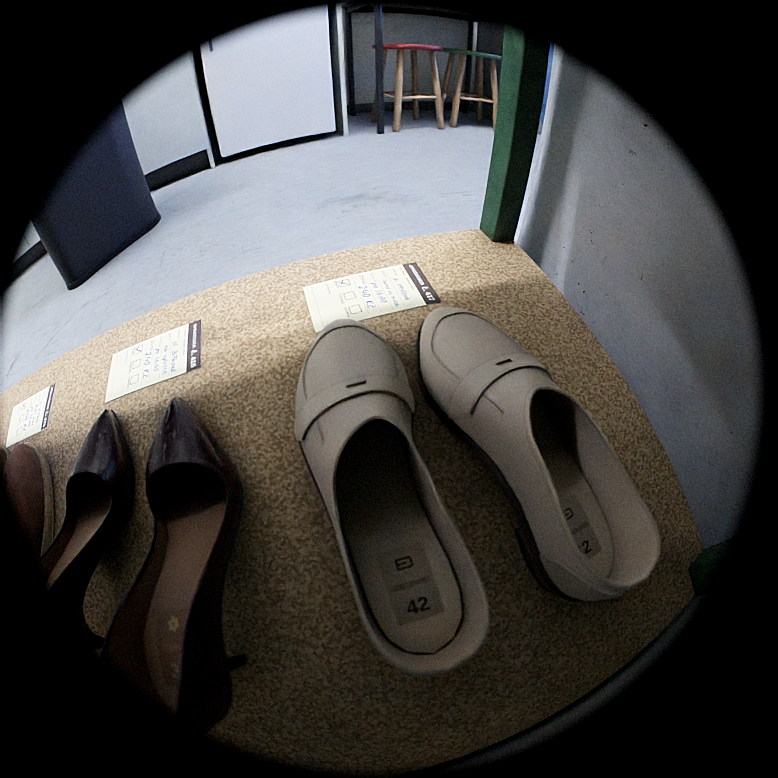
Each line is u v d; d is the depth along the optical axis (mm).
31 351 598
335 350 281
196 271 684
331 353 279
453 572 207
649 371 317
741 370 180
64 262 639
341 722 164
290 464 281
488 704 168
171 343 355
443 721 163
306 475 276
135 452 283
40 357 581
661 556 214
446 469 276
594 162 280
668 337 275
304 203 820
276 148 1141
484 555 237
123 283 695
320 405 241
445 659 157
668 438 301
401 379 266
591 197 314
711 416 230
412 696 178
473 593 174
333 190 857
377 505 241
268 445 290
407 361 334
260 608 216
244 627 206
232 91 829
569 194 348
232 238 746
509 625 205
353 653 199
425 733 157
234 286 403
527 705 162
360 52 1133
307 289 390
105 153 538
